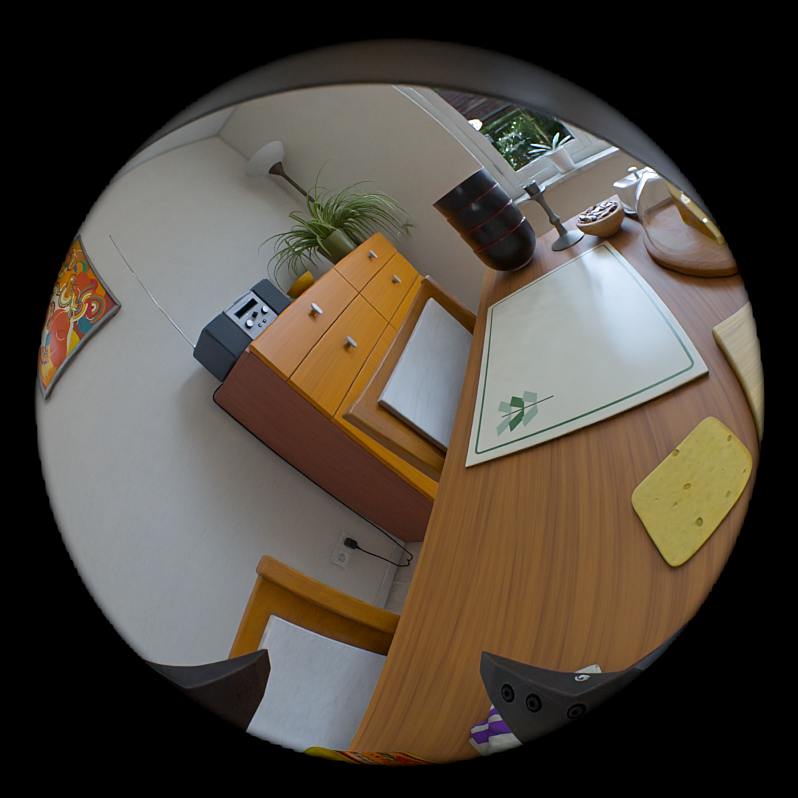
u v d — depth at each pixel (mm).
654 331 258
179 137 1050
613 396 260
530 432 318
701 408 175
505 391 398
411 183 1566
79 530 515
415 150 1409
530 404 346
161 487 828
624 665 99
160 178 1056
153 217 1019
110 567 566
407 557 1377
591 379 296
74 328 651
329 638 290
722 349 169
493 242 598
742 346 138
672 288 267
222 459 1027
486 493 313
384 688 207
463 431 416
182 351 1032
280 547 1056
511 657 169
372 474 1057
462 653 197
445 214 606
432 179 1518
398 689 199
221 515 949
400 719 168
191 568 795
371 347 1111
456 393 604
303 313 945
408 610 269
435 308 661
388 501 1171
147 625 563
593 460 242
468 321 715
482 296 703
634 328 285
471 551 273
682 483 158
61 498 486
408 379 533
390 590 1288
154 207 1025
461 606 235
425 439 492
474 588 241
